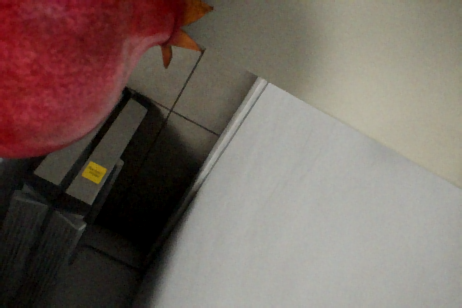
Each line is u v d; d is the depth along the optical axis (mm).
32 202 873
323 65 189
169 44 175
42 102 118
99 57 120
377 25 178
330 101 196
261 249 547
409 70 184
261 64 192
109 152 1033
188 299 750
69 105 123
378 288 298
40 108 119
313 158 539
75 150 990
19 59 110
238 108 1205
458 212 263
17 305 1047
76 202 882
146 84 1225
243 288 536
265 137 823
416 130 197
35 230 919
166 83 1215
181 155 1320
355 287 324
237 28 186
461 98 187
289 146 655
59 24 110
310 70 190
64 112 124
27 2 105
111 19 118
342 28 180
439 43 177
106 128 1310
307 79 193
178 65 1186
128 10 123
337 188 436
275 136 760
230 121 1222
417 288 263
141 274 1445
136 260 1456
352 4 175
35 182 862
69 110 124
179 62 1181
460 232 254
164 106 1251
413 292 265
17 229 910
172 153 1321
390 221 325
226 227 758
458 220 260
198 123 1261
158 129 1288
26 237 928
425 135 197
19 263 972
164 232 1351
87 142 1024
